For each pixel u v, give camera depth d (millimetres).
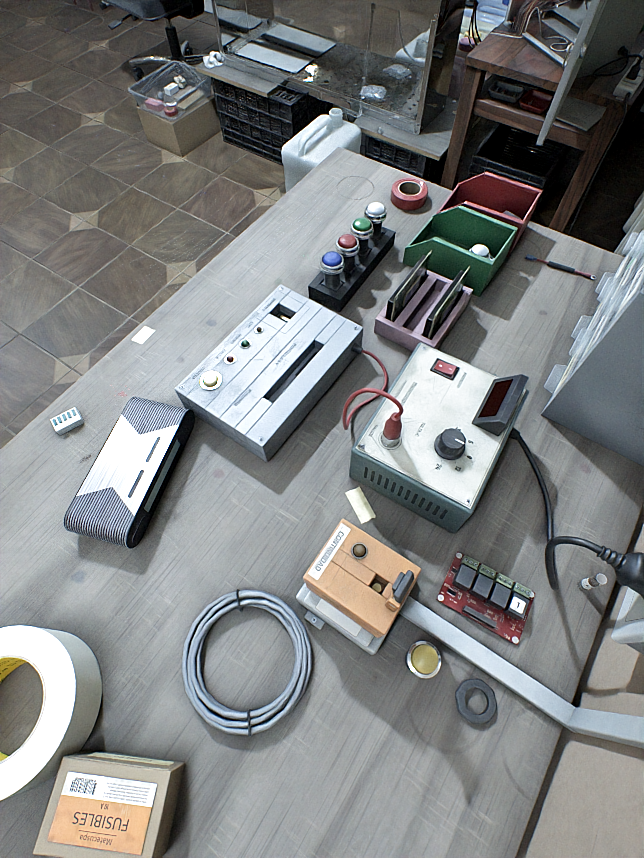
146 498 471
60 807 346
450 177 1814
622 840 288
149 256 1901
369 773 389
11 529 490
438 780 386
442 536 484
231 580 464
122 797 349
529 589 446
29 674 425
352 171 782
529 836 381
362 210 733
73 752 387
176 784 372
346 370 586
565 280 659
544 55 1471
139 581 464
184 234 1963
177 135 2136
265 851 365
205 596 457
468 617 443
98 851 335
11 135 2318
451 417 466
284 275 666
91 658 422
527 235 704
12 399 1572
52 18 2934
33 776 348
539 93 1553
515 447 533
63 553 477
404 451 448
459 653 425
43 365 1639
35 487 512
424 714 408
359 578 379
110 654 432
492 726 404
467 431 458
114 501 466
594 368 458
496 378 488
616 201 2053
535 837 373
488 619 435
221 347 546
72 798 349
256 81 1969
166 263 1880
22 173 2169
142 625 444
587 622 444
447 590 455
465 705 406
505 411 439
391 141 1774
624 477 515
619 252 1026
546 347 602
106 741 400
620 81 1346
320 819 374
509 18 1545
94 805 347
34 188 2115
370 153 1871
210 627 443
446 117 1832
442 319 577
